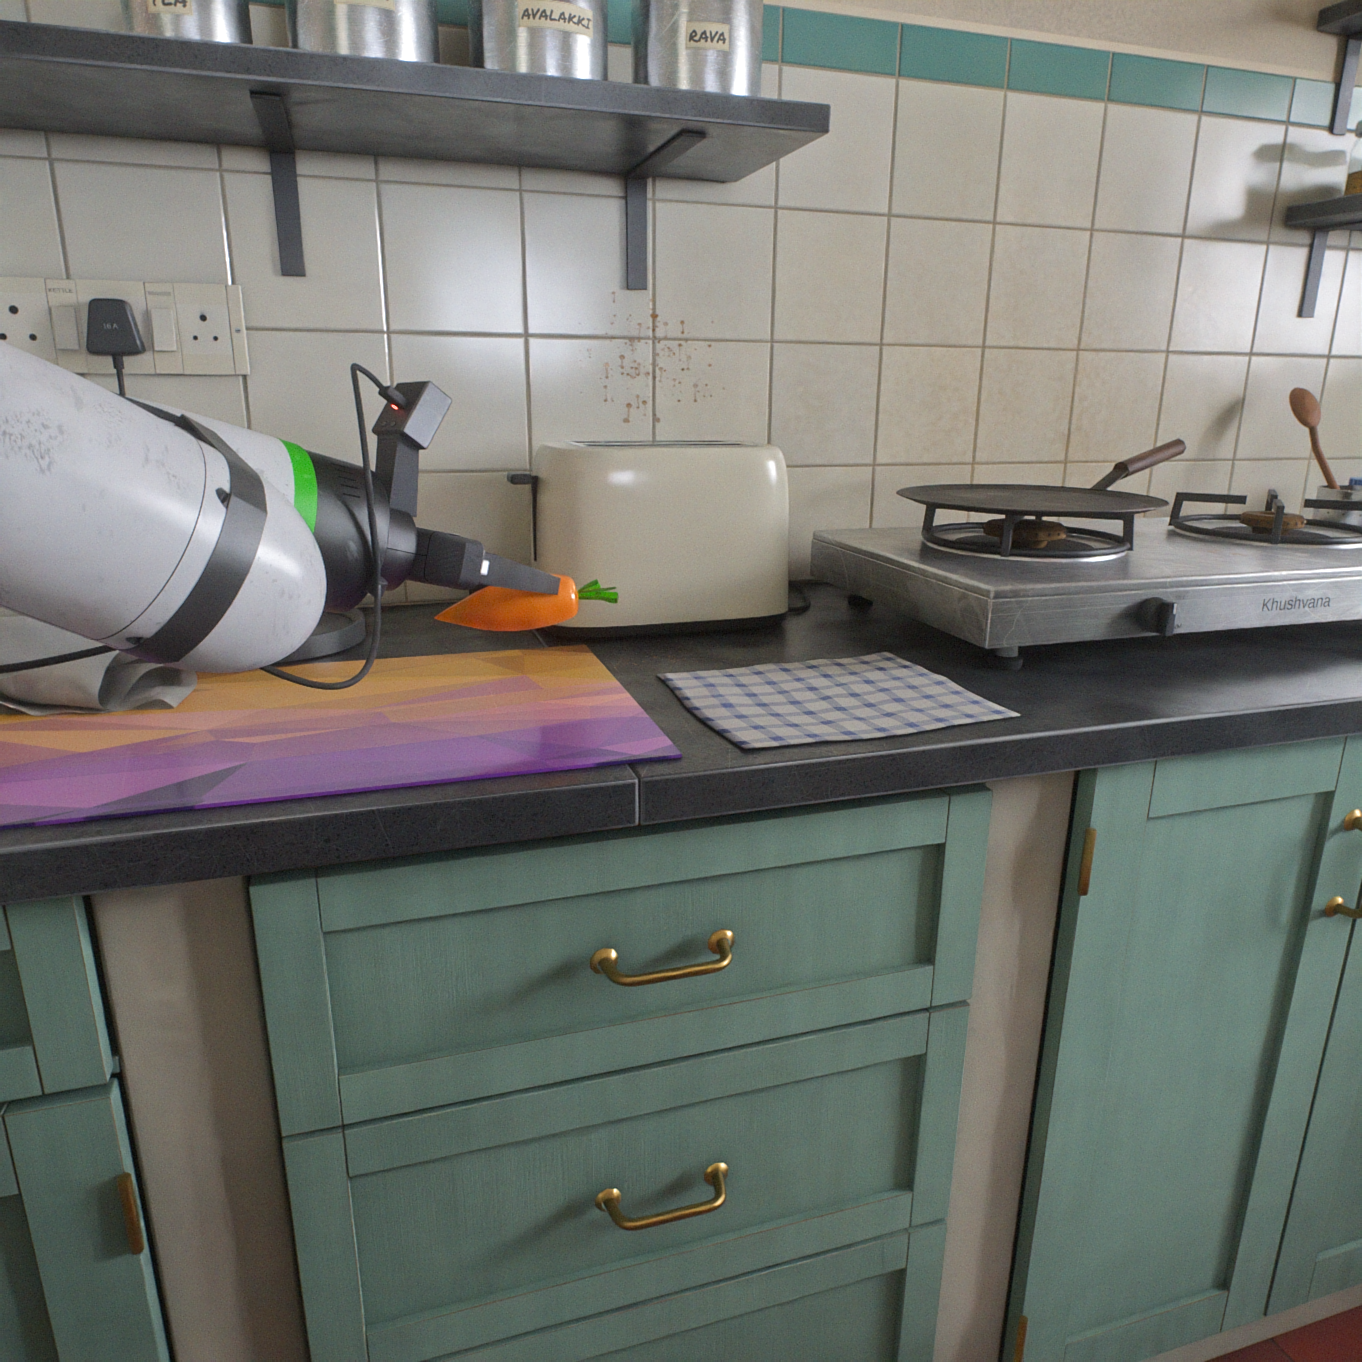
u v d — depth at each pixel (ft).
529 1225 2.525
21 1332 2.170
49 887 1.834
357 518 2.029
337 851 1.985
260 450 1.907
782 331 3.974
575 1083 2.425
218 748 2.266
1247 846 2.947
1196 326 4.570
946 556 3.314
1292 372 4.811
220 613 1.457
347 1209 2.318
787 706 2.626
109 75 2.503
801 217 3.873
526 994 2.338
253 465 1.875
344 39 2.724
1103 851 2.737
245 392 3.449
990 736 2.428
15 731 2.362
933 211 4.032
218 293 3.312
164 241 3.251
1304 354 4.806
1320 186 4.569
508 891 2.223
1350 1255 3.687
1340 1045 3.312
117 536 1.324
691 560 3.285
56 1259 2.121
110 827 1.883
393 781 2.088
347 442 3.590
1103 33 4.060
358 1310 2.404
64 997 1.984
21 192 3.100
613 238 3.681
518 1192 2.486
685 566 3.284
